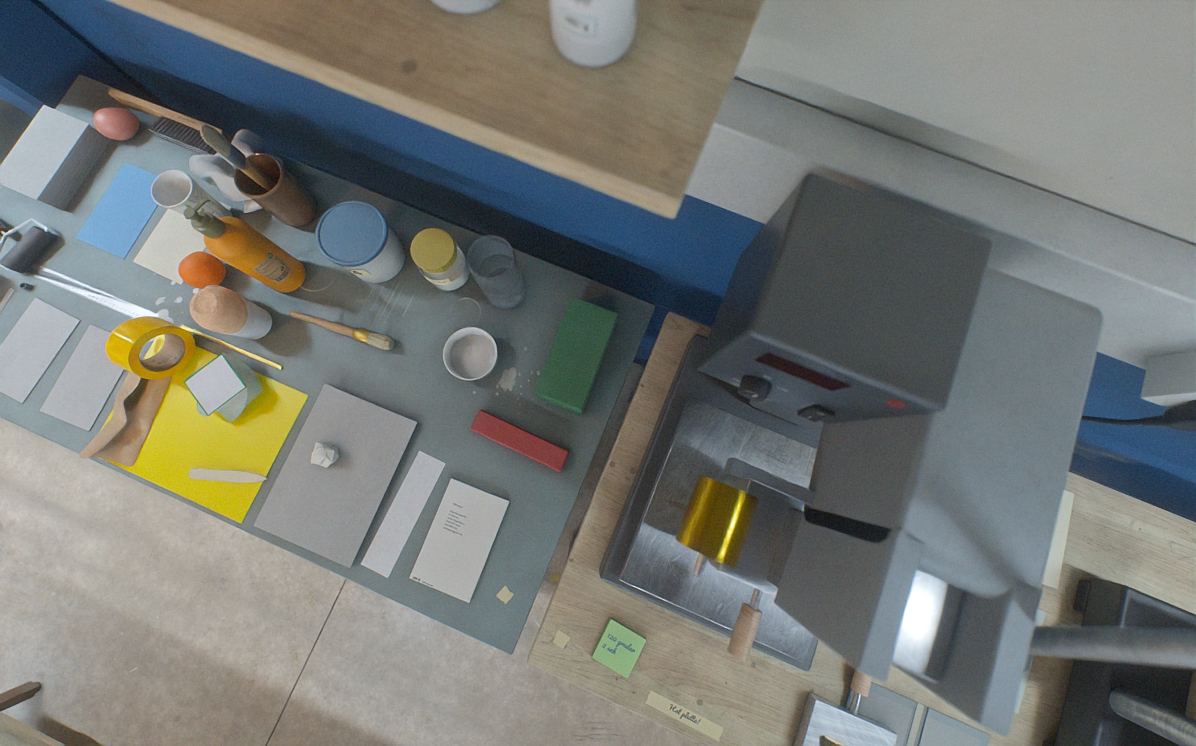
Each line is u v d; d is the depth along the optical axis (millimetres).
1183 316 419
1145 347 476
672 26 283
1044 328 354
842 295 337
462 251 897
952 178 419
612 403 846
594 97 275
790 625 703
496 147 286
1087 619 754
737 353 383
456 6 278
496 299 815
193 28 298
